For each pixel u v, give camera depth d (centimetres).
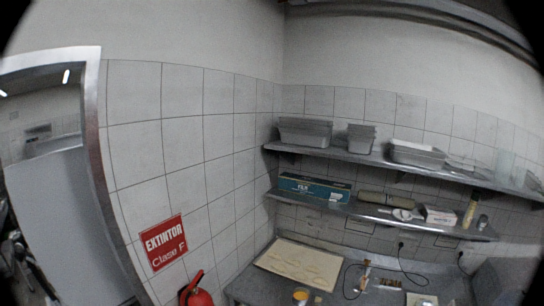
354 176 123.4
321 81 119.2
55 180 51.6
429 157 74.1
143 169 57.7
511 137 55.0
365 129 94.3
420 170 76.7
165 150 64.6
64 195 56.2
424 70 84.0
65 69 31.1
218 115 85.4
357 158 92.1
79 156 62.5
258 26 95.6
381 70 98.4
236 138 99.9
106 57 37.3
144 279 59.2
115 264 81.7
